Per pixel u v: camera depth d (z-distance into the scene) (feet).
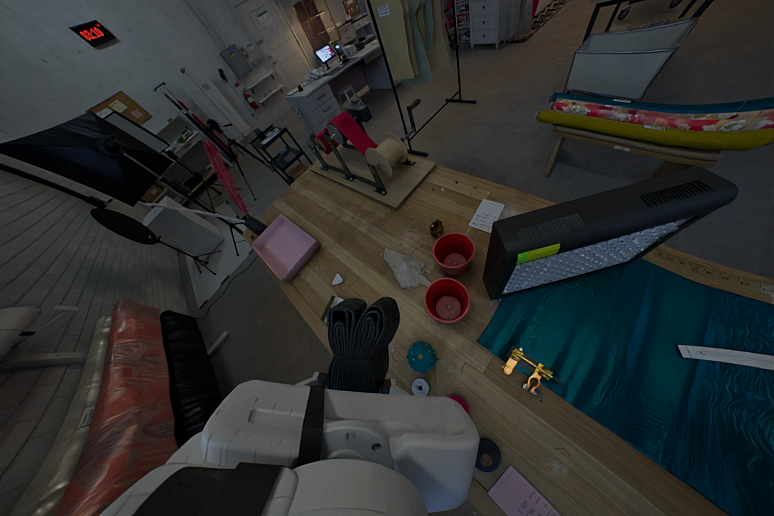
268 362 5.371
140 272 7.017
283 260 2.714
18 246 4.650
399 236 2.342
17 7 7.343
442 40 5.796
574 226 0.949
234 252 8.372
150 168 4.871
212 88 11.536
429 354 1.535
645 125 3.421
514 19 10.558
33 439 2.791
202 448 0.316
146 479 0.206
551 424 1.201
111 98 9.077
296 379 4.914
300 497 0.204
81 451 2.576
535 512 1.006
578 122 4.092
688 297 1.247
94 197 7.794
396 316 0.774
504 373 1.416
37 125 8.222
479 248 1.984
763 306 1.116
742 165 4.038
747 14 6.375
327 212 2.936
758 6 6.397
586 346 1.345
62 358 3.438
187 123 11.768
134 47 8.906
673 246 3.737
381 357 0.752
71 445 2.587
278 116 15.828
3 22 7.315
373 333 0.664
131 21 8.577
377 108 10.928
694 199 0.817
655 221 0.878
